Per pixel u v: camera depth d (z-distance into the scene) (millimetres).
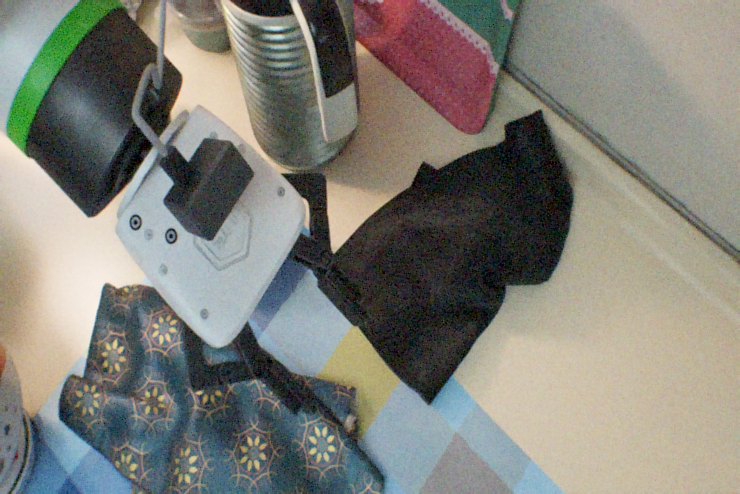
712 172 663
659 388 695
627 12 629
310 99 713
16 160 822
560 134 754
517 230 719
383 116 814
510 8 688
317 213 550
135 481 683
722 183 662
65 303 760
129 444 690
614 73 680
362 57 842
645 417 687
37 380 733
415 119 810
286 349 728
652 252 741
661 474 669
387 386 710
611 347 711
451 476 678
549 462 678
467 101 790
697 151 662
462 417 696
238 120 823
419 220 733
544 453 681
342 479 674
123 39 493
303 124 731
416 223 729
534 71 760
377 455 688
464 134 800
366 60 840
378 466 684
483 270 706
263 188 522
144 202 501
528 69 766
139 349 710
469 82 778
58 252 780
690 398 690
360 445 691
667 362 703
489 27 730
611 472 672
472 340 708
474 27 742
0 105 482
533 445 684
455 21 756
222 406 689
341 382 714
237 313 509
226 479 671
